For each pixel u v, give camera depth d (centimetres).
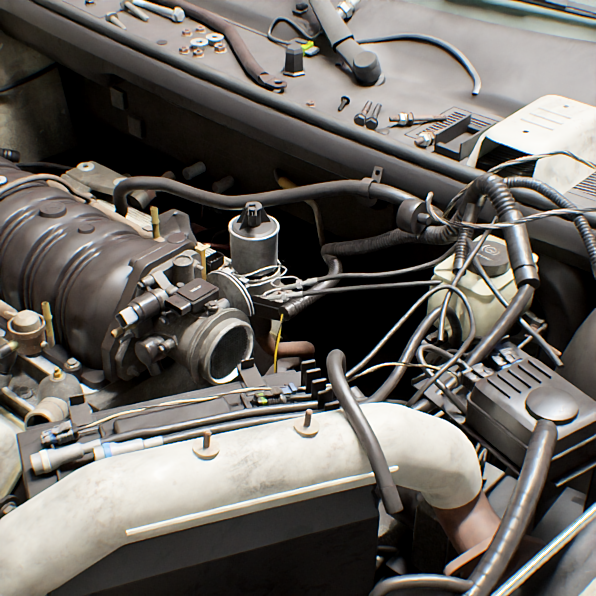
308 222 172.3
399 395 184.1
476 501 101.3
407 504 121.1
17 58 194.0
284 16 165.3
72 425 99.7
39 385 123.6
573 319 129.1
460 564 97.6
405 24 157.4
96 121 200.0
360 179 141.8
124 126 194.1
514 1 154.6
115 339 127.5
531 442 93.0
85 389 131.3
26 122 198.3
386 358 184.5
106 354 128.3
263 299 140.2
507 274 123.0
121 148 198.5
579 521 87.3
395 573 125.3
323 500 94.7
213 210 174.3
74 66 176.8
